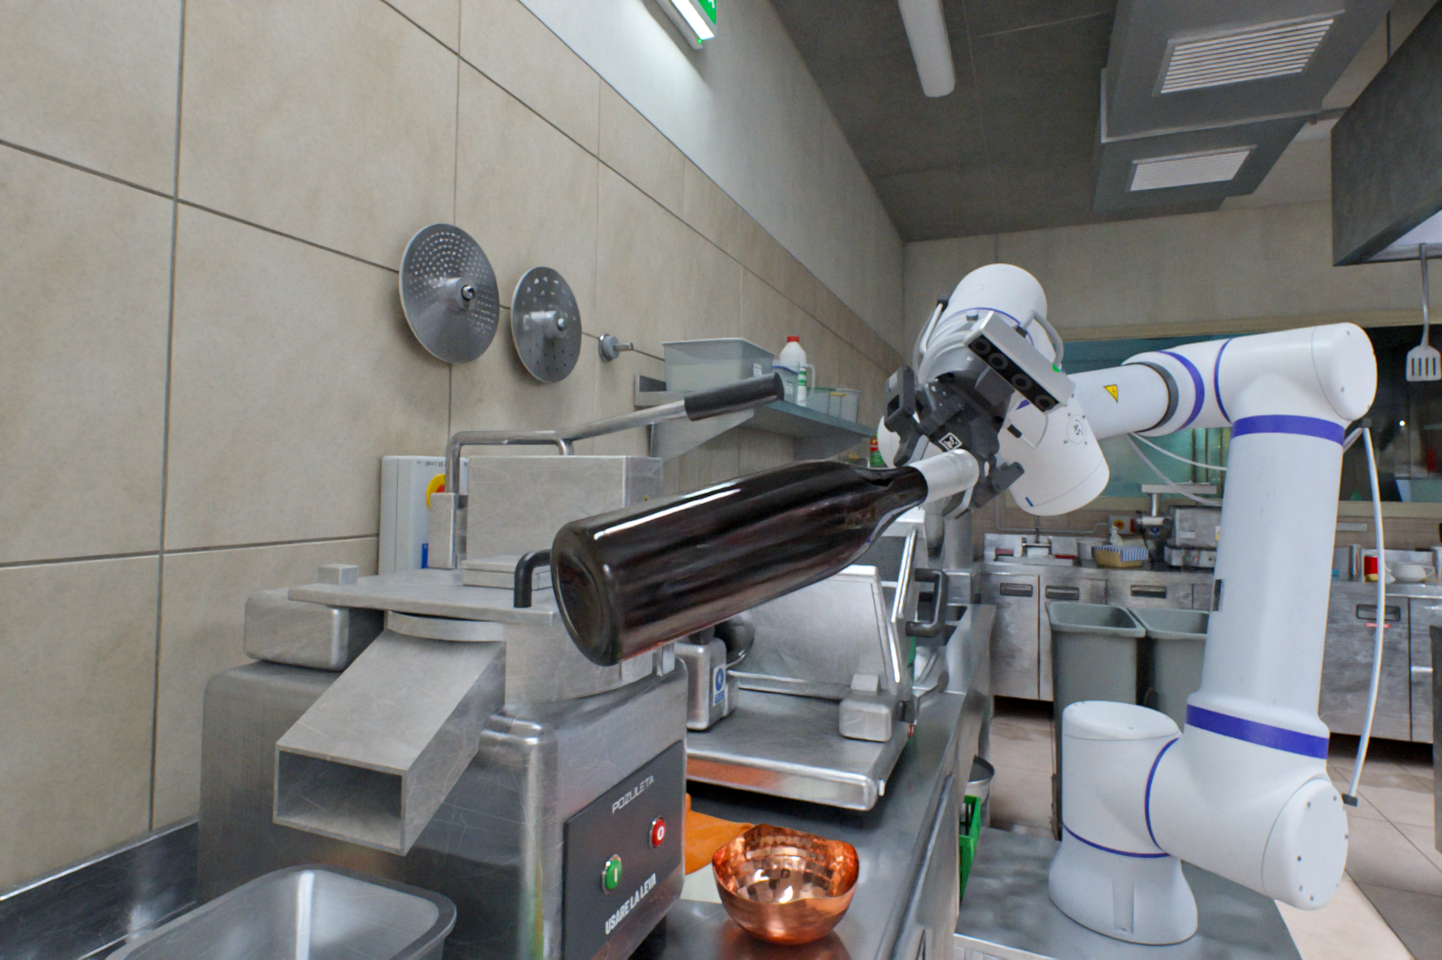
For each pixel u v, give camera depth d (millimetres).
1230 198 4310
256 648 719
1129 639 2409
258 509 887
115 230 750
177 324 804
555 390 1434
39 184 693
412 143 1106
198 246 824
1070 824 1142
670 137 1881
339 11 991
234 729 668
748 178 2414
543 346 1346
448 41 1174
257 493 886
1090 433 783
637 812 671
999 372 603
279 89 912
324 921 568
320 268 964
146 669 776
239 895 542
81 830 723
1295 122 2582
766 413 1860
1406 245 2615
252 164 881
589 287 1543
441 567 817
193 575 819
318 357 962
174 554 802
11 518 674
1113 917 1065
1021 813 3072
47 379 698
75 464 719
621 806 645
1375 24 2029
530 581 588
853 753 1063
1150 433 1162
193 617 819
